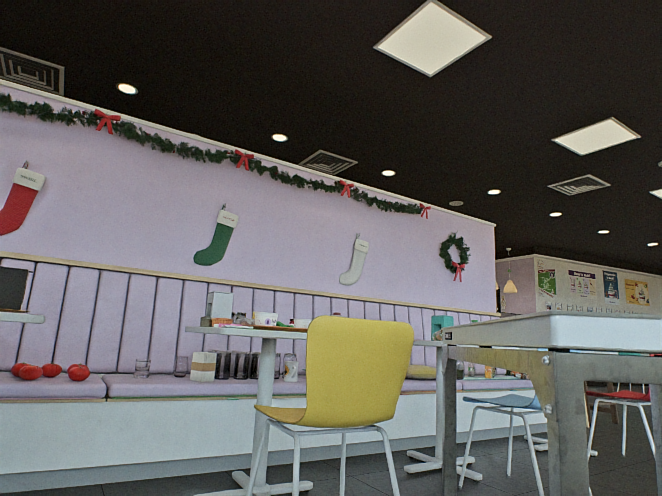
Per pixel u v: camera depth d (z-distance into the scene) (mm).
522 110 3955
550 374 630
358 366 1376
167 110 4325
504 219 7352
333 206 3613
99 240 2605
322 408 1331
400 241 3969
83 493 1822
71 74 3773
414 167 5398
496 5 2747
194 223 2944
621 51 3086
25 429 1798
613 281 10185
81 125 2647
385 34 3078
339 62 3425
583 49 3096
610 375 612
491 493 2132
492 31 2981
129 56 3483
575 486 583
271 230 3260
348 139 4745
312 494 1995
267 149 5118
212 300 2120
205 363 2344
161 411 2103
